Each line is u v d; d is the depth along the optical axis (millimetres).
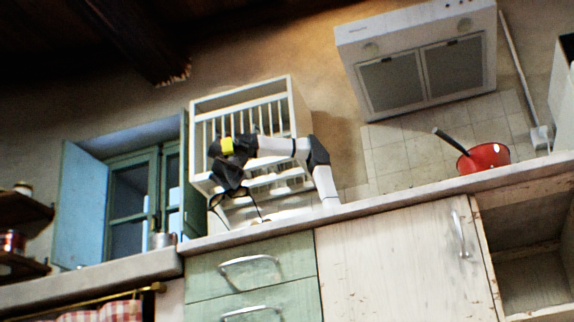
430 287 1237
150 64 2305
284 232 1354
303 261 1322
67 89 2540
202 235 2164
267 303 1298
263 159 1871
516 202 1382
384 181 2027
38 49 2429
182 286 1370
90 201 2329
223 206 2100
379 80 1908
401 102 2045
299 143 1697
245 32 2467
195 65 2450
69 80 2559
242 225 2071
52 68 2445
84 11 2042
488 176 1274
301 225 1333
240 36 2464
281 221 1333
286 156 1705
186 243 1361
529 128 2008
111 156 2547
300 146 1694
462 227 1277
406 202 1311
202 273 1361
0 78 2484
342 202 2028
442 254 1261
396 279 1260
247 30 2469
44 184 2354
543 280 1760
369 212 1328
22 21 2315
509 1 2249
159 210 2355
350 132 2151
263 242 1362
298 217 1328
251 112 1971
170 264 1347
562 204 1482
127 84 2486
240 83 2356
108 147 2485
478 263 1237
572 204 1467
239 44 2446
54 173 2367
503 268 1800
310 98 2250
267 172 2134
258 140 1625
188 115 2250
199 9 2329
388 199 1301
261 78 2342
